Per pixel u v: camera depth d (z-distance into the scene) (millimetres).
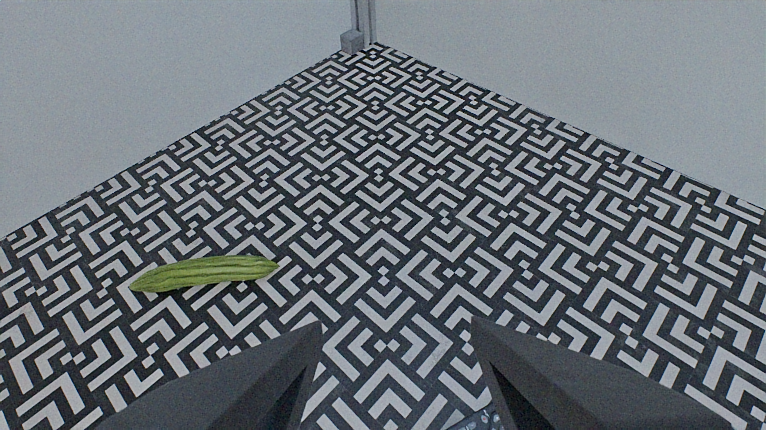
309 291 522
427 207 604
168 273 507
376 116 751
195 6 635
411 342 473
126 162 683
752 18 467
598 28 587
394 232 577
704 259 526
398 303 506
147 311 514
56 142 590
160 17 606
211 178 665
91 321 509
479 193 617
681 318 477
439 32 790
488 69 761
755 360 443
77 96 580
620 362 448
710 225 560
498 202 604
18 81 522
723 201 586
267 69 795
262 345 111
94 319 510
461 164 659
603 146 671
